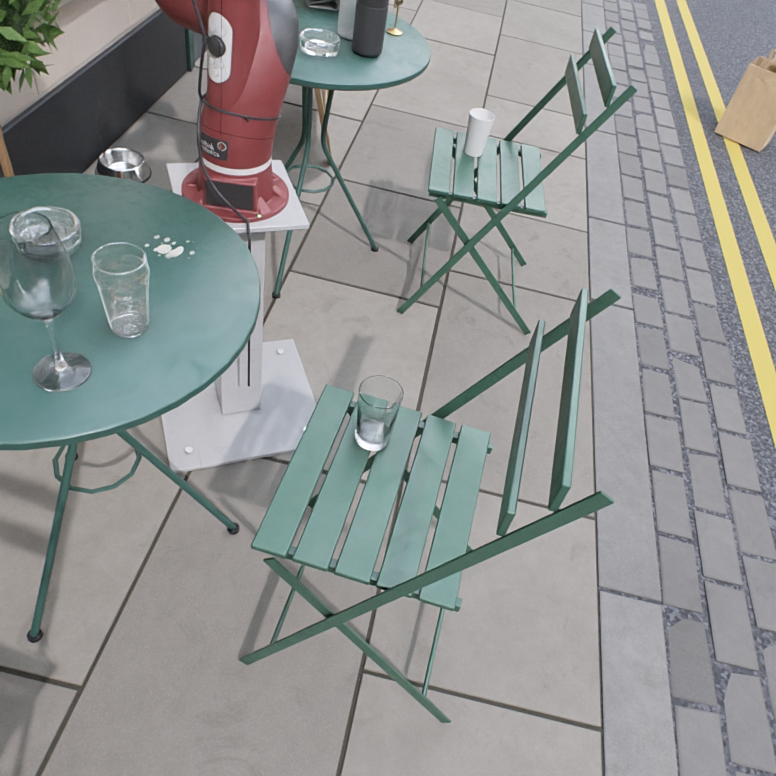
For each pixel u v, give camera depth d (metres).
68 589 1.428
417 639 1.479
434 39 3.852
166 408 0.901
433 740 1.346
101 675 1.327
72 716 1.271
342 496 1.161
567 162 3.107
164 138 2.685
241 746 1.283
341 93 3.201
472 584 1.589
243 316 1.034
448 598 1.065
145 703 1.306
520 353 1.176
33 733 1.243
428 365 2.068
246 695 1.345
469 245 1.992
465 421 1.932
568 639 1.536
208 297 1.050
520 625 1.540
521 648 1.503
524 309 2.323
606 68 1.722
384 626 1.487
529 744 1.371
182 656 1.376
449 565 0.952
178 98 2.918
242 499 1.644
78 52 2.252
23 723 1.251
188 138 2.714
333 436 1.246
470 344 2.157
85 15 2.240
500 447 1.888
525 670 1.471
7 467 1.598
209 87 1.200
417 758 1.319
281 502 1.134
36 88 2.088
